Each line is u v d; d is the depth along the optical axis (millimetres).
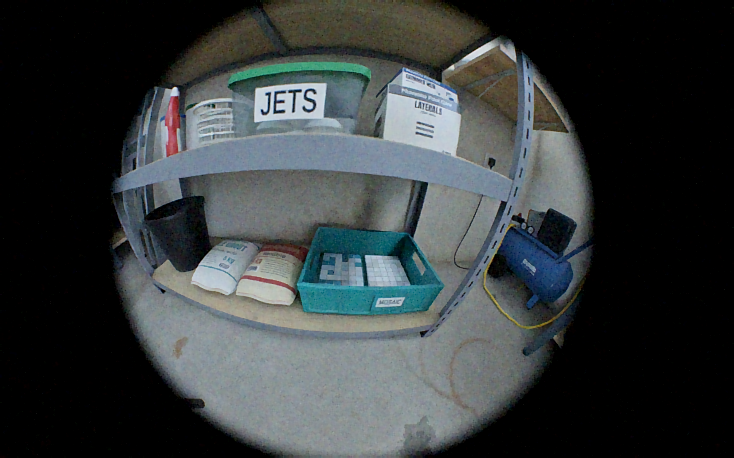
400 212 633
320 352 343
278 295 360
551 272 289
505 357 241
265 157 147
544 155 412
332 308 366
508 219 197
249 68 315
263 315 335
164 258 412
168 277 313
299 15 141
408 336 402
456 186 171
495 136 461
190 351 202
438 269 729
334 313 366
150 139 240
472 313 456
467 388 201
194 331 266
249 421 114
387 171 162
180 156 125
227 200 563
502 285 580
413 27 168
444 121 231
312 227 647
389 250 626
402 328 345
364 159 155
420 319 369
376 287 327
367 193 589
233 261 409
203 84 292
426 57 289
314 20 169
